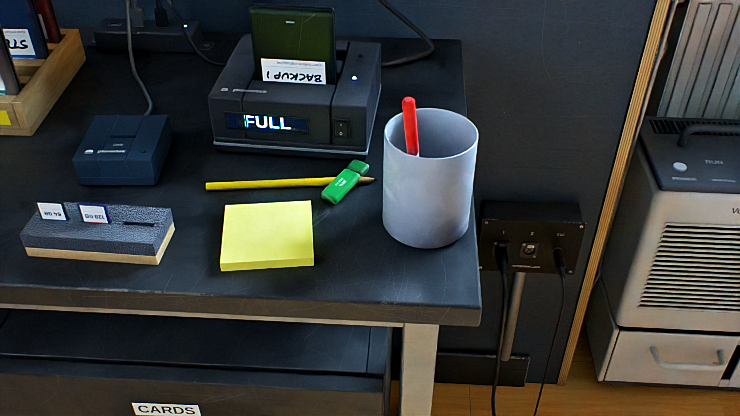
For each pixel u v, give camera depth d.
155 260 0.597
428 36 0.985
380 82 0.841
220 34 0.937
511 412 1.376
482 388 1.419
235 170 0.705
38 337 0.709
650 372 1.371
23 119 0.738
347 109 0.675
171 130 0.760
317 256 0.610
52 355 0.692
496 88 1.028
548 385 1.425
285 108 0.682
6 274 0.592
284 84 0.703
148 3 0.981
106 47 0.897
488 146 1.090
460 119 0.607
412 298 0.572
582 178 1.116
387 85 0.836
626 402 1.395
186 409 0.697
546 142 1.079
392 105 0.801
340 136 0.689
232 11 0.980
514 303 1.259
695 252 1.178
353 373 0.679
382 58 0.887
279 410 0.690
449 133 0.623
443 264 0.602
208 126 0.766
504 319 1.084
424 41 0.899
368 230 0.636
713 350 1.323
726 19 1.217
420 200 0.582
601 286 1.394
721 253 1.176
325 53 0.687
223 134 0.709
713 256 1.177
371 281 0.587
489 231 1.126
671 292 1.233
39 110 0.765
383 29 0.983
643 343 1.323
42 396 0.699
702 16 1.216
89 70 0.861
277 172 0.703
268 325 0.722
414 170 0.566
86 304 0.591
